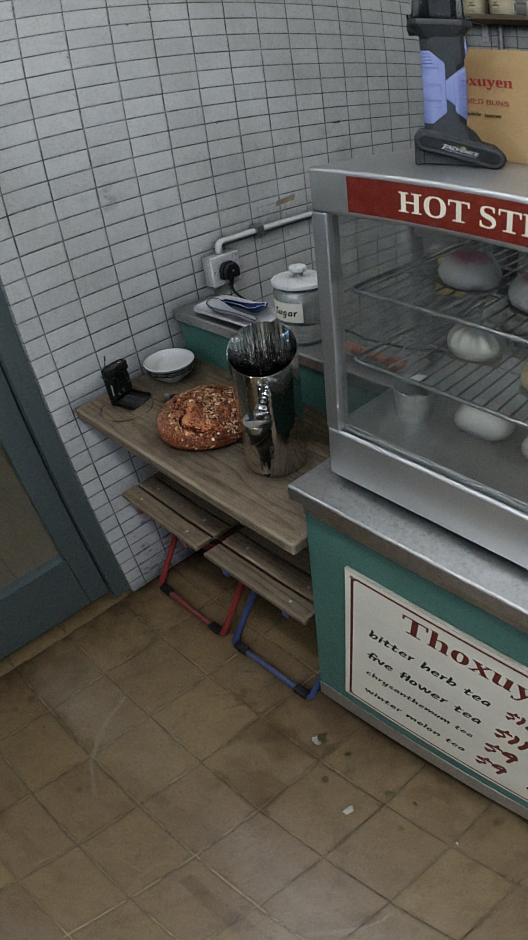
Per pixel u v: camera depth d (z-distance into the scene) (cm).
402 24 138.8
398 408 76.3
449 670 85.9
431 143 51.1
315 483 84.3
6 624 153.7
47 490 145.1
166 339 143.7
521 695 75.5
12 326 115.5
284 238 153.9
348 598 95.4
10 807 118.6
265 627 164.1
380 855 105.7
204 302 137.6
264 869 105.3
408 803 116.3
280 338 98.3
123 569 170.5
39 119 93.5
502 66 47.8
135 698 147.0
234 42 110.4
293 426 100.5
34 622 161.1
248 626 164.8
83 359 129.8
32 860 106.1
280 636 161.1
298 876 103.2
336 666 118.9
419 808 114.7
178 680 151.3
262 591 122.6
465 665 81.7
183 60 105.6
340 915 93.7
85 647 161.8
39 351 120.9
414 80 155.1
